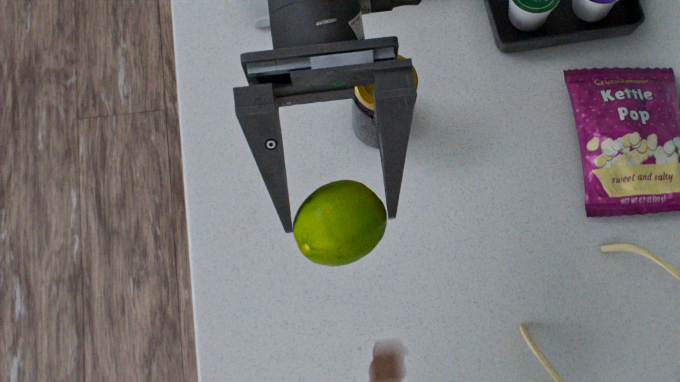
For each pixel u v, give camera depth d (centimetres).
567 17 106.6
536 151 100.1
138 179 191.3
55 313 179.5
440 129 100.1
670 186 97.7
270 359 89.2
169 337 179.7
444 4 106.2
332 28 70.1
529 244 96.0
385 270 93.6
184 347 179.2
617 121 98.6
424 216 96.1
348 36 70.6
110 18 204.9
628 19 107.0
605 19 107.0
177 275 184.5
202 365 88.4
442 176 98.0
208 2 103.5
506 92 102.5
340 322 91.1
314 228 70.7
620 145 97.6
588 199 97.0
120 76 199.8
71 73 199.0
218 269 92.0
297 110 99.4
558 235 96.7
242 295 91.3
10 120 193.7
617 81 102.0
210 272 91.9
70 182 189.7
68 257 183.8
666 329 93.9
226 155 96.7
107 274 183.3
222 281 91.6
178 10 102.7
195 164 96.0
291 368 89.0
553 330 92.8
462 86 102.3
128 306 181.2
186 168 95.8
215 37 101.9
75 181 189.9
